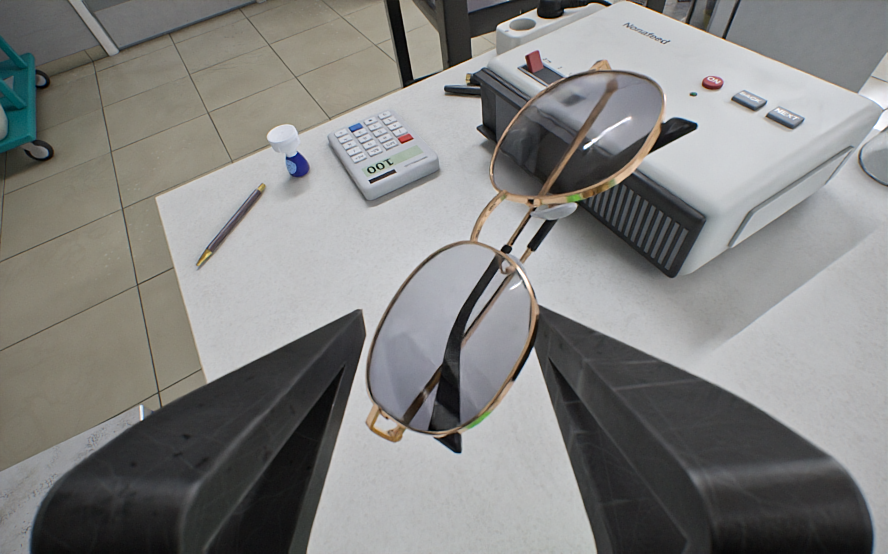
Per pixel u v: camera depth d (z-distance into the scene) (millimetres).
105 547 54
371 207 511
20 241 1702
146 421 70
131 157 1958
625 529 83
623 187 381
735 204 333
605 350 91
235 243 501
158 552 53
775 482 53
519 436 340
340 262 466
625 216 398
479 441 341
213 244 493
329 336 106
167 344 1337
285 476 94
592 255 434
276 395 78
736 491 53
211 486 59
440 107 614
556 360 105
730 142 367
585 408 102
